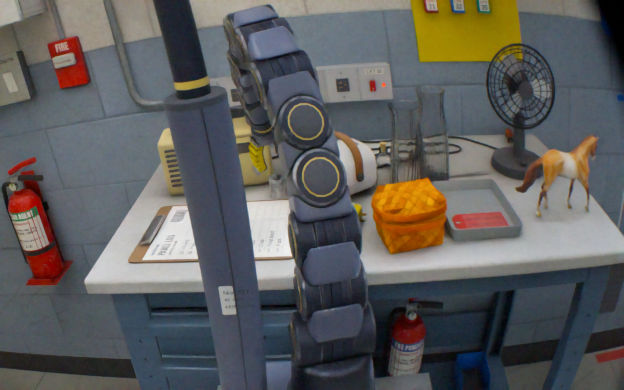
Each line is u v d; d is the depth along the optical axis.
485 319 1.233
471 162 0.920
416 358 1.164
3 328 2.082
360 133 1.188
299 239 0.466
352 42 1.076
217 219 0.415
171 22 0.355
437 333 1.329
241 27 0.514
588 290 0.580
